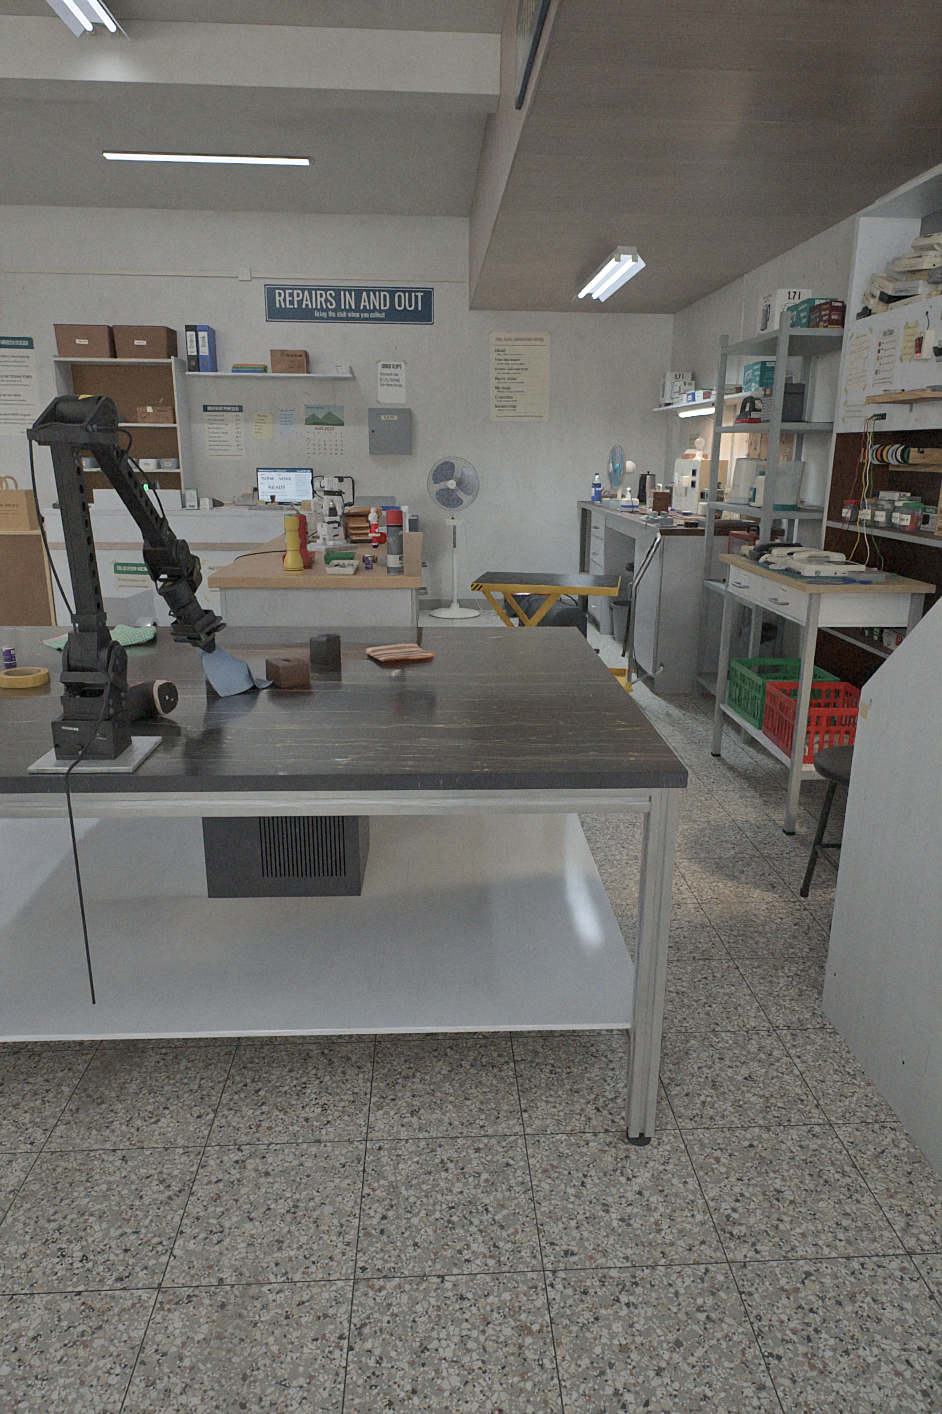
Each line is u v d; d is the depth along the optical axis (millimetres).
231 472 7050
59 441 1384
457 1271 1448
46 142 5123
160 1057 1948
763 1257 1479
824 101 2721
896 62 2444
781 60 2439
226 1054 1960
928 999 1679
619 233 4390
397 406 6991
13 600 5176
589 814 3277
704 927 2505
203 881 2227
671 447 7025
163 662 2221
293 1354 1313
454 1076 1899
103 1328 1348
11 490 5024
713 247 4668
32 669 2049
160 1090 1849
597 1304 1394
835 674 3907
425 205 6360
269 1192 1598
